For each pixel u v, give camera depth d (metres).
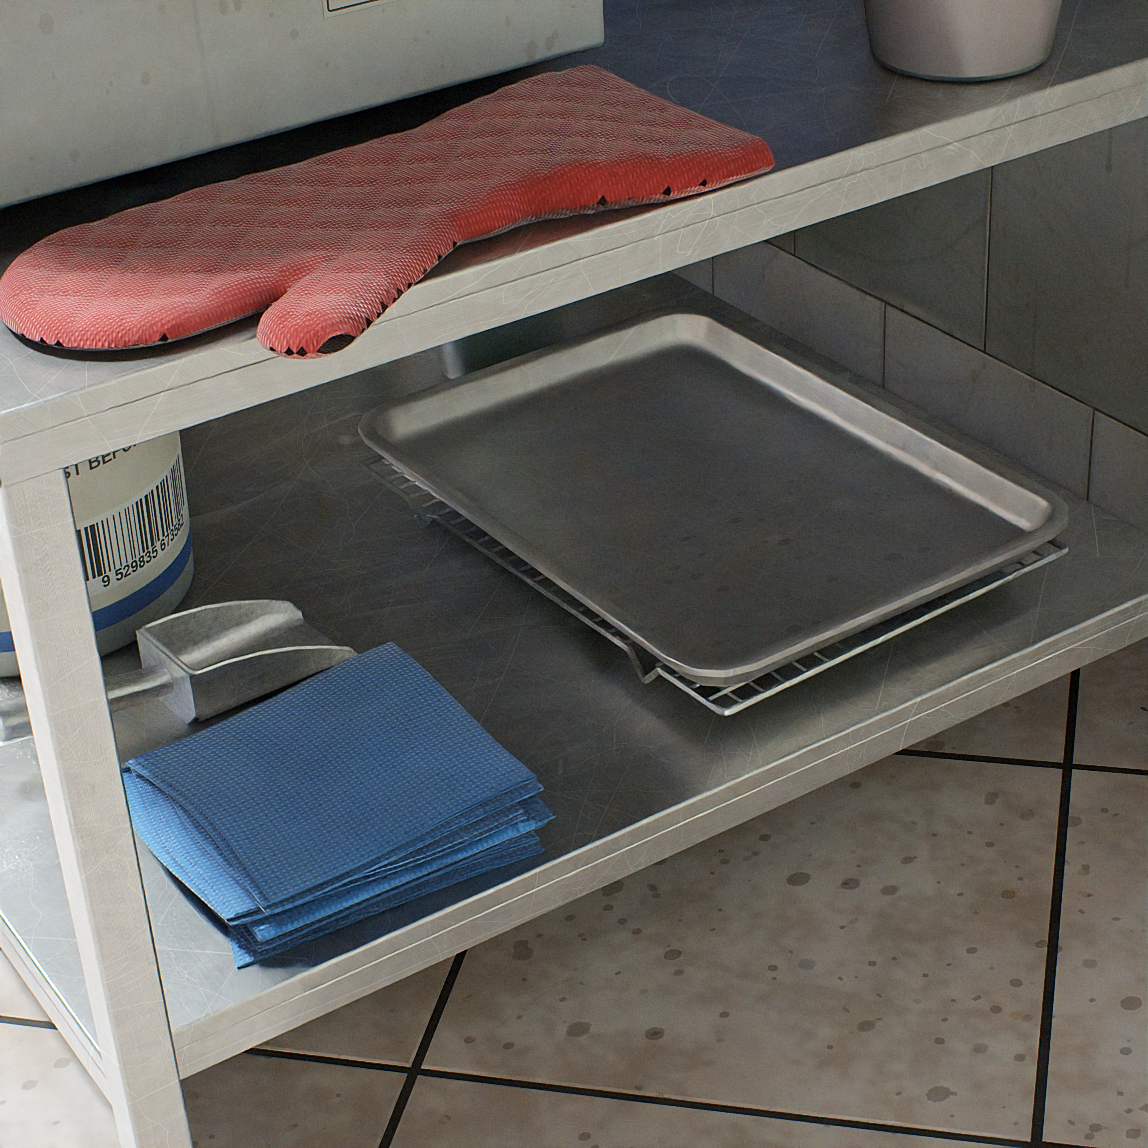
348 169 0.955
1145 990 1.192
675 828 1.135
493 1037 1.189
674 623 1.230
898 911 1.255
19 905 1.092
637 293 1.628
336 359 0.879
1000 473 1.300
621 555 1.292
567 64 1.085
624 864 1.126
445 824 1.081
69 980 1.045
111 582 1.250
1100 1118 1.118
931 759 1.369
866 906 1.260
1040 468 1.551
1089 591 1.272
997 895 1.262
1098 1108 1.123
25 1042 1.204
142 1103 0.985
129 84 0.945
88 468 1.210
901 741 1.202
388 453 1.358
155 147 0.963
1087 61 1.051
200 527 1.384
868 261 1.637
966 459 1.319
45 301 0.858
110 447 0.841
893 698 1.196
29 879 1.108
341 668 1.189
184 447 1.471
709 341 1.493
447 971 1.234
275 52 0.975
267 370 0.864
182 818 1.096
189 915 1.079
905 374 1.643
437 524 1.372
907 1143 1.111
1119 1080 1.139
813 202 0.977
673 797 1.136
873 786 1.350
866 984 1.207
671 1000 1.205
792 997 1.202
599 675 1.229
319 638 1.271
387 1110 1.149
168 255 0.890
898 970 1.215
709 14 1.135
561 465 1.383
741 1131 1.124
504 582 1.313
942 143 1.003
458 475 1.379
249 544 1.364
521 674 1.233
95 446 0.838
